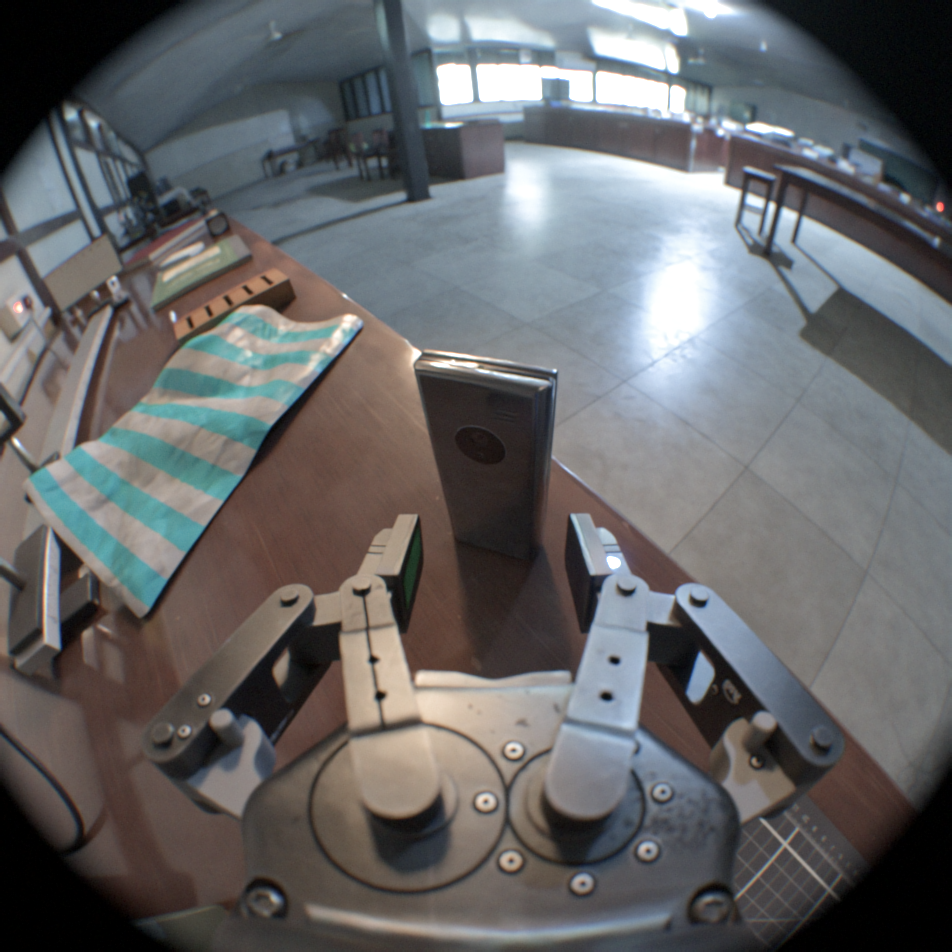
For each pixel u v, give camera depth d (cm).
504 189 382.5
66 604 19.9
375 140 456.2
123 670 18.3
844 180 283.0
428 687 7.3
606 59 665.7
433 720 6.6
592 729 5.5
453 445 16.1
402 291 228.0
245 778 5.6
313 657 9.8
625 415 147.3
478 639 19.2
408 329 198.3
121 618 20.6
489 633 19.3
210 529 24.7
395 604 11.0
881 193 248.0
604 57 657.0
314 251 306.2
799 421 138.3
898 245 269.3
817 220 357.5
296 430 29.8
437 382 13.8
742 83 744.8
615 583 9.9
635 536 21.8
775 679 6.3
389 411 30.0
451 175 442.8
